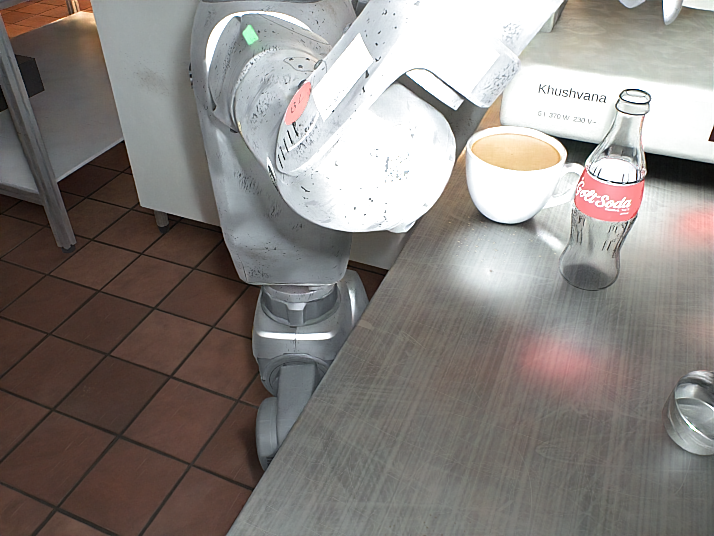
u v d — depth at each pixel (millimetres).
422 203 288
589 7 897
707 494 409
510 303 555
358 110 251
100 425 1564
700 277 582
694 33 809
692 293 565
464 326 532
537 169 605
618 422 454
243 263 638
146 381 1675
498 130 661
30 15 4148
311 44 421
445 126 290
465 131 1505
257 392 1644
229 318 1865
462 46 238
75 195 2403
